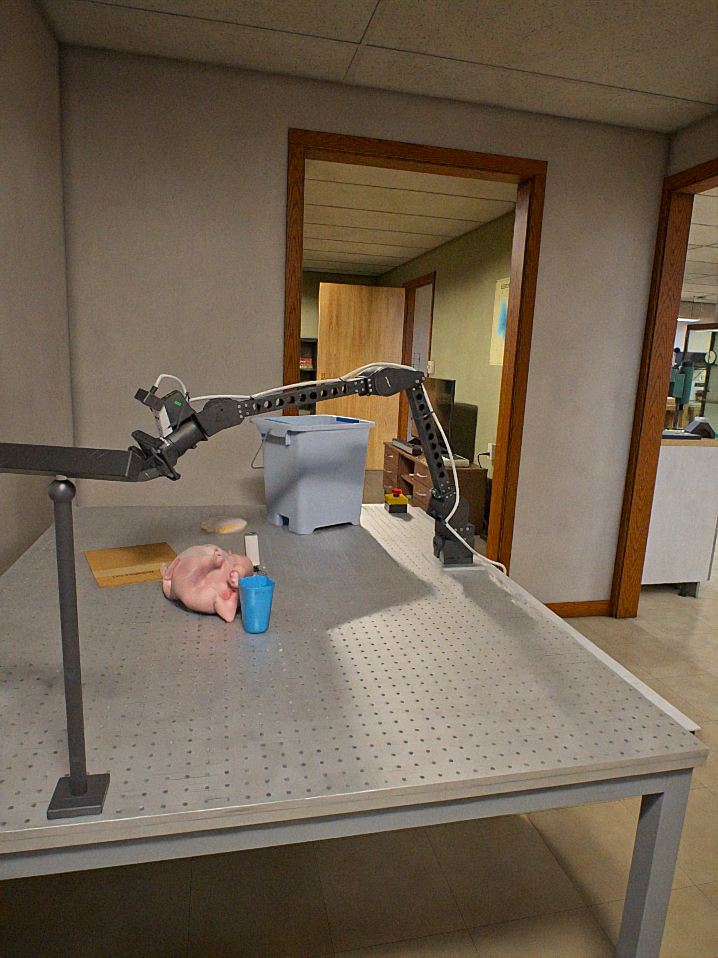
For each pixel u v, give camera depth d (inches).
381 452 272.16
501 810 32.65
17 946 49.37
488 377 179.64
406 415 272.91
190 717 35.44
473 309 190.18
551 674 42.29
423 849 61.59
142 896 54.68
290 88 91.06
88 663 40.96
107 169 87.84
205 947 50.19
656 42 76.44
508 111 98.89
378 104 94.27
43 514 77.60
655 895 36.60
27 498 71.14
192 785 29.84
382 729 35.14
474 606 53.66
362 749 33.24
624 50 78.82
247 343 97.09
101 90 85.68
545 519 115.61
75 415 93.52
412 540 72.69
